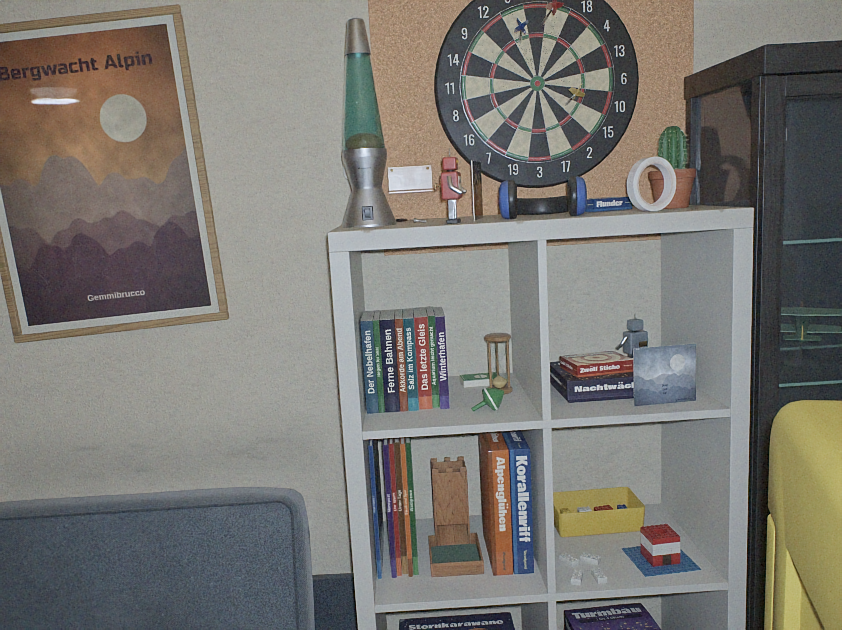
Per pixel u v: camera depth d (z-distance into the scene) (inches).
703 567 59.35
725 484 56.37
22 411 69.35
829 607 22.33
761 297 53.54
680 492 66.12
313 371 69.38
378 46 64.23
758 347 54.35
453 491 64.41
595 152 64.68
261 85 64.97
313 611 64.47
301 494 65.83
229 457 70.59
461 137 64.20
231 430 70.14
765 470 55.77
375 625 56.79
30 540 60.70
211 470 70.76
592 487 71.97
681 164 57.58
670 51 64.88
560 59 63.31
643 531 61.06
